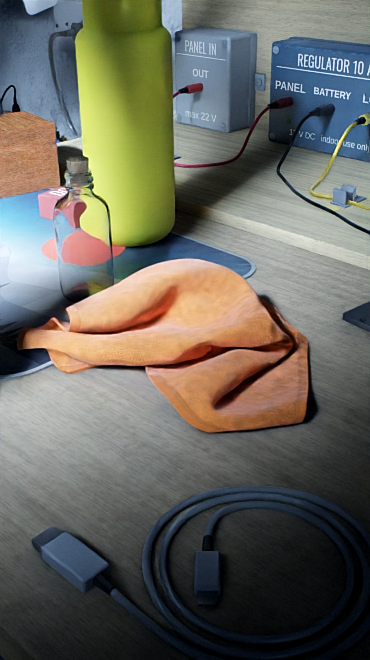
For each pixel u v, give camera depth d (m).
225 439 0.425
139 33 0.579
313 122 0.866
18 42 1.323
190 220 0.725
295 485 0.391
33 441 0.426
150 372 0.472
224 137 0.939
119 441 0.425
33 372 0.487
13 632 0.314
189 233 0.696
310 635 0.308
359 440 0.423
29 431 0.435
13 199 0.779
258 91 0.960
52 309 0.563
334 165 0.831
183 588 0.333
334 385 0.472
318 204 0.713
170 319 0.518
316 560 0.346
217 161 0.850
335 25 0.857
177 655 0.303
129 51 0.577
